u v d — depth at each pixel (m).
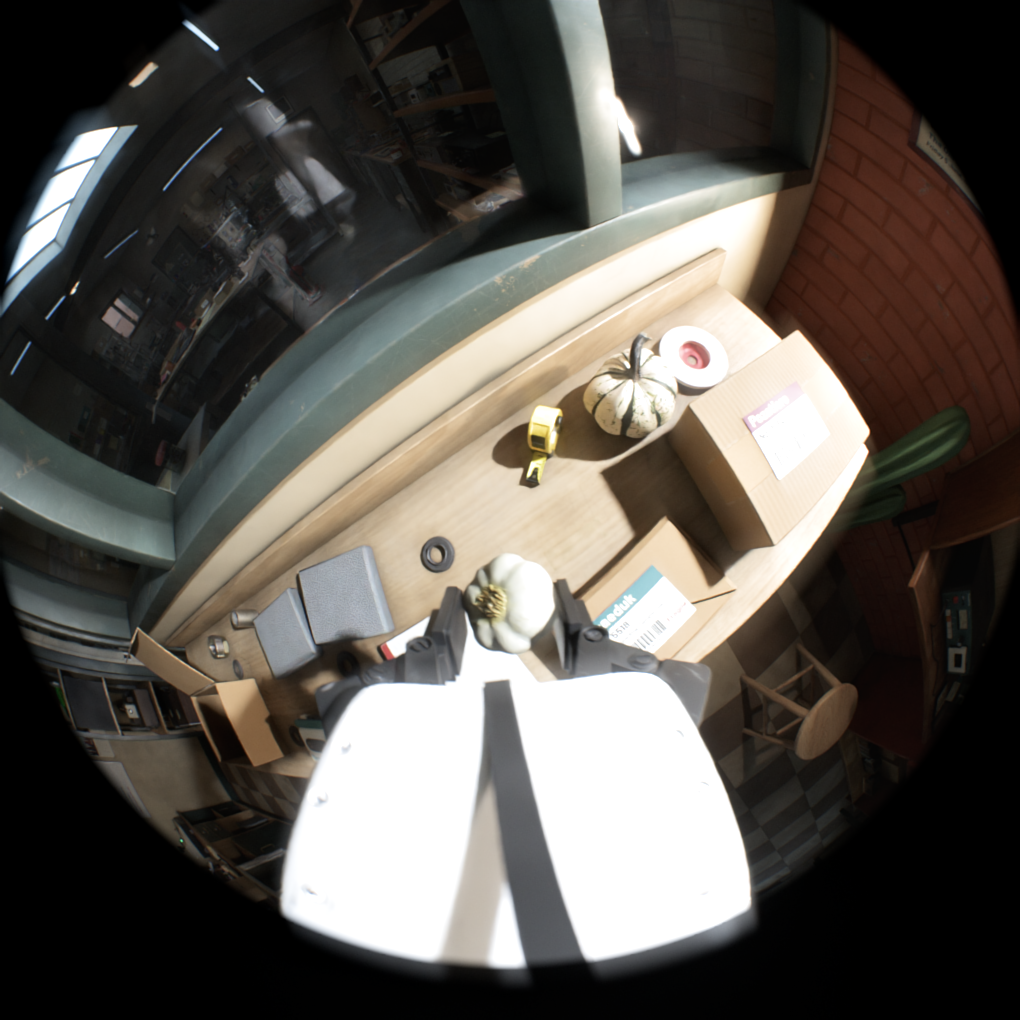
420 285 0.250
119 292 1.837
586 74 0.101
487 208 1.414
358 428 0.291
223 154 2.007
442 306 0.230
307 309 2.409
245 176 2.678
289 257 2.732
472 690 0.070
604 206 0.214
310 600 0.347
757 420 0.232
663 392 0.294
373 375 0.243
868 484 0.376
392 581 0.355
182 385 3.342
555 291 0.286
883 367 0.373
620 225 0.238
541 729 0.053
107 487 0.147
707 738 0.665
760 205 0.298
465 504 0.371
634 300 0.340
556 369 0.368
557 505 0.345
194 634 0.379
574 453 0.362
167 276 2.814
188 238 2.687
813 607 0.736
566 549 0.324
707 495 0.291
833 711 0.274
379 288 0.268
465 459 0.394
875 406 0.446
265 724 0.270
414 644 0.100
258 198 3.205
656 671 0.081
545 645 0.288
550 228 0.241
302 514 0.343
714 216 0.287
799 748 0.267
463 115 1.217
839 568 0.743
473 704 0.064
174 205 1.972
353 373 0.230
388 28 0.407
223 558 0.301
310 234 2.846
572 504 0.341
